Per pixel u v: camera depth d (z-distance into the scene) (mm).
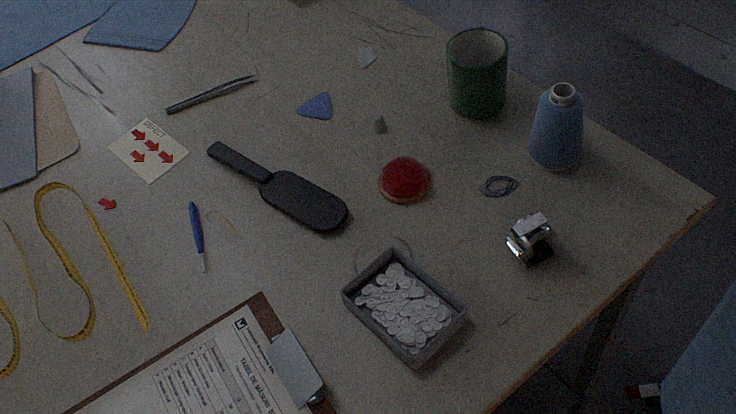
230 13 1063
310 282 716
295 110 893
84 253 792
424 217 747
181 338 697
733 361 333
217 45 1014
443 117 842
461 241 719
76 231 817
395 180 749
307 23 1014
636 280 849
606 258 678
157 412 644
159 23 1072
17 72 1035
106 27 1089
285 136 865
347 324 677
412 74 902
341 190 791
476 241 716
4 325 743
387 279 687
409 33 959
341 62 942
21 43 1100
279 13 1042
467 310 666
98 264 778
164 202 824
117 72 1011
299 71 944
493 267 692
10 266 797
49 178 885
